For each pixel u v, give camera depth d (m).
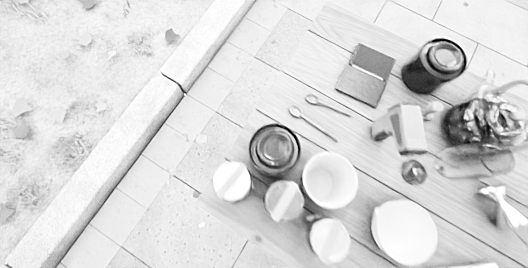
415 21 1.609
